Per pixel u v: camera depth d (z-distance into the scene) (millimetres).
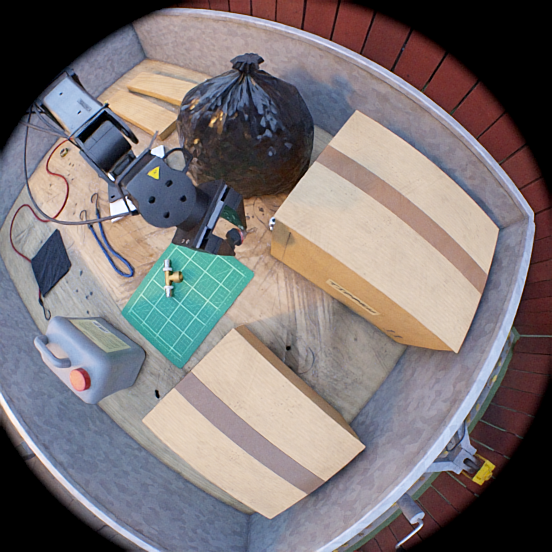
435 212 408
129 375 570
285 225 415
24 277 653
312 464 421
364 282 416
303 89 584
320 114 644
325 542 296
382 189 410
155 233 667
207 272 654
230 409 432
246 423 429
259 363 441
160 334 639
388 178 413
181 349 636
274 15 572
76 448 405
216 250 363
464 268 398
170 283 635
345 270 424
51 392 486
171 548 312
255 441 426
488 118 447
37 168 698
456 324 388
